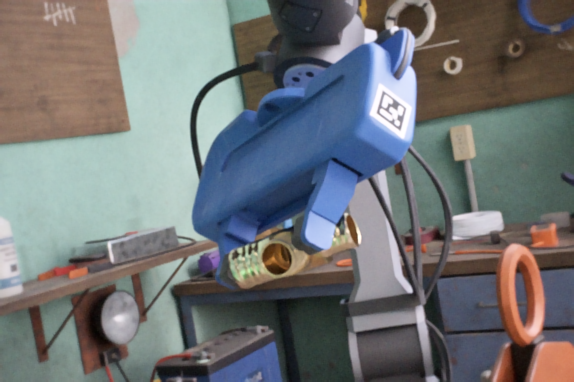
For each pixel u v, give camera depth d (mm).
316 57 557
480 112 2657
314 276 2340
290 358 3073
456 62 2657
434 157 2753
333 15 539
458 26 2640
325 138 481
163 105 2710
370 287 892
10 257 1886
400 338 875
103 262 2151
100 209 2416
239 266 521
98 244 2154
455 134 2659
